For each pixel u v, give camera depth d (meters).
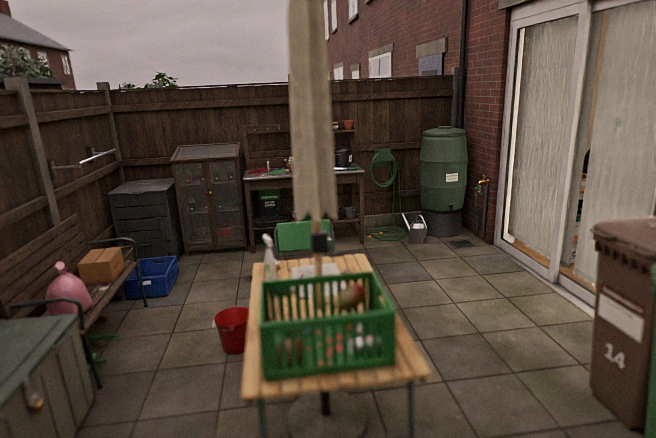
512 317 3.236
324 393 2.220
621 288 2.081
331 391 2.473
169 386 2.645
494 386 2.518
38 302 2.447
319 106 1.766
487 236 4.701
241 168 4.936
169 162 4.861
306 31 1.663
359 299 1.774
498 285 3.745
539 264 3.883
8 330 2.213
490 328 3.106
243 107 4.838
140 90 4.651
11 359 1.964
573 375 2.581
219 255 4.718
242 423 2.325
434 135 4.684
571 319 3.172
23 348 2.047
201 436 2.249
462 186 4.817
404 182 5.345
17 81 2.973
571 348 2.836
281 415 2.369
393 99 5.030
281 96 4.860
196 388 2.616
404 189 5.371
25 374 1.875
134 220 4.349
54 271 2.933
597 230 2.151
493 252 4.462
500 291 3.638
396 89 4.999
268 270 2.346
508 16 4.016
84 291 2.691
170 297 3.797
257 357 1.702
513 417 2.282
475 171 4.863
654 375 1.758
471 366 2.703
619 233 2.035
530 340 2.942
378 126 5.098
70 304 2.611
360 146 5.092
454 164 4.690
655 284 1.650
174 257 4.181
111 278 3.151
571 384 2.506
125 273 3.306
